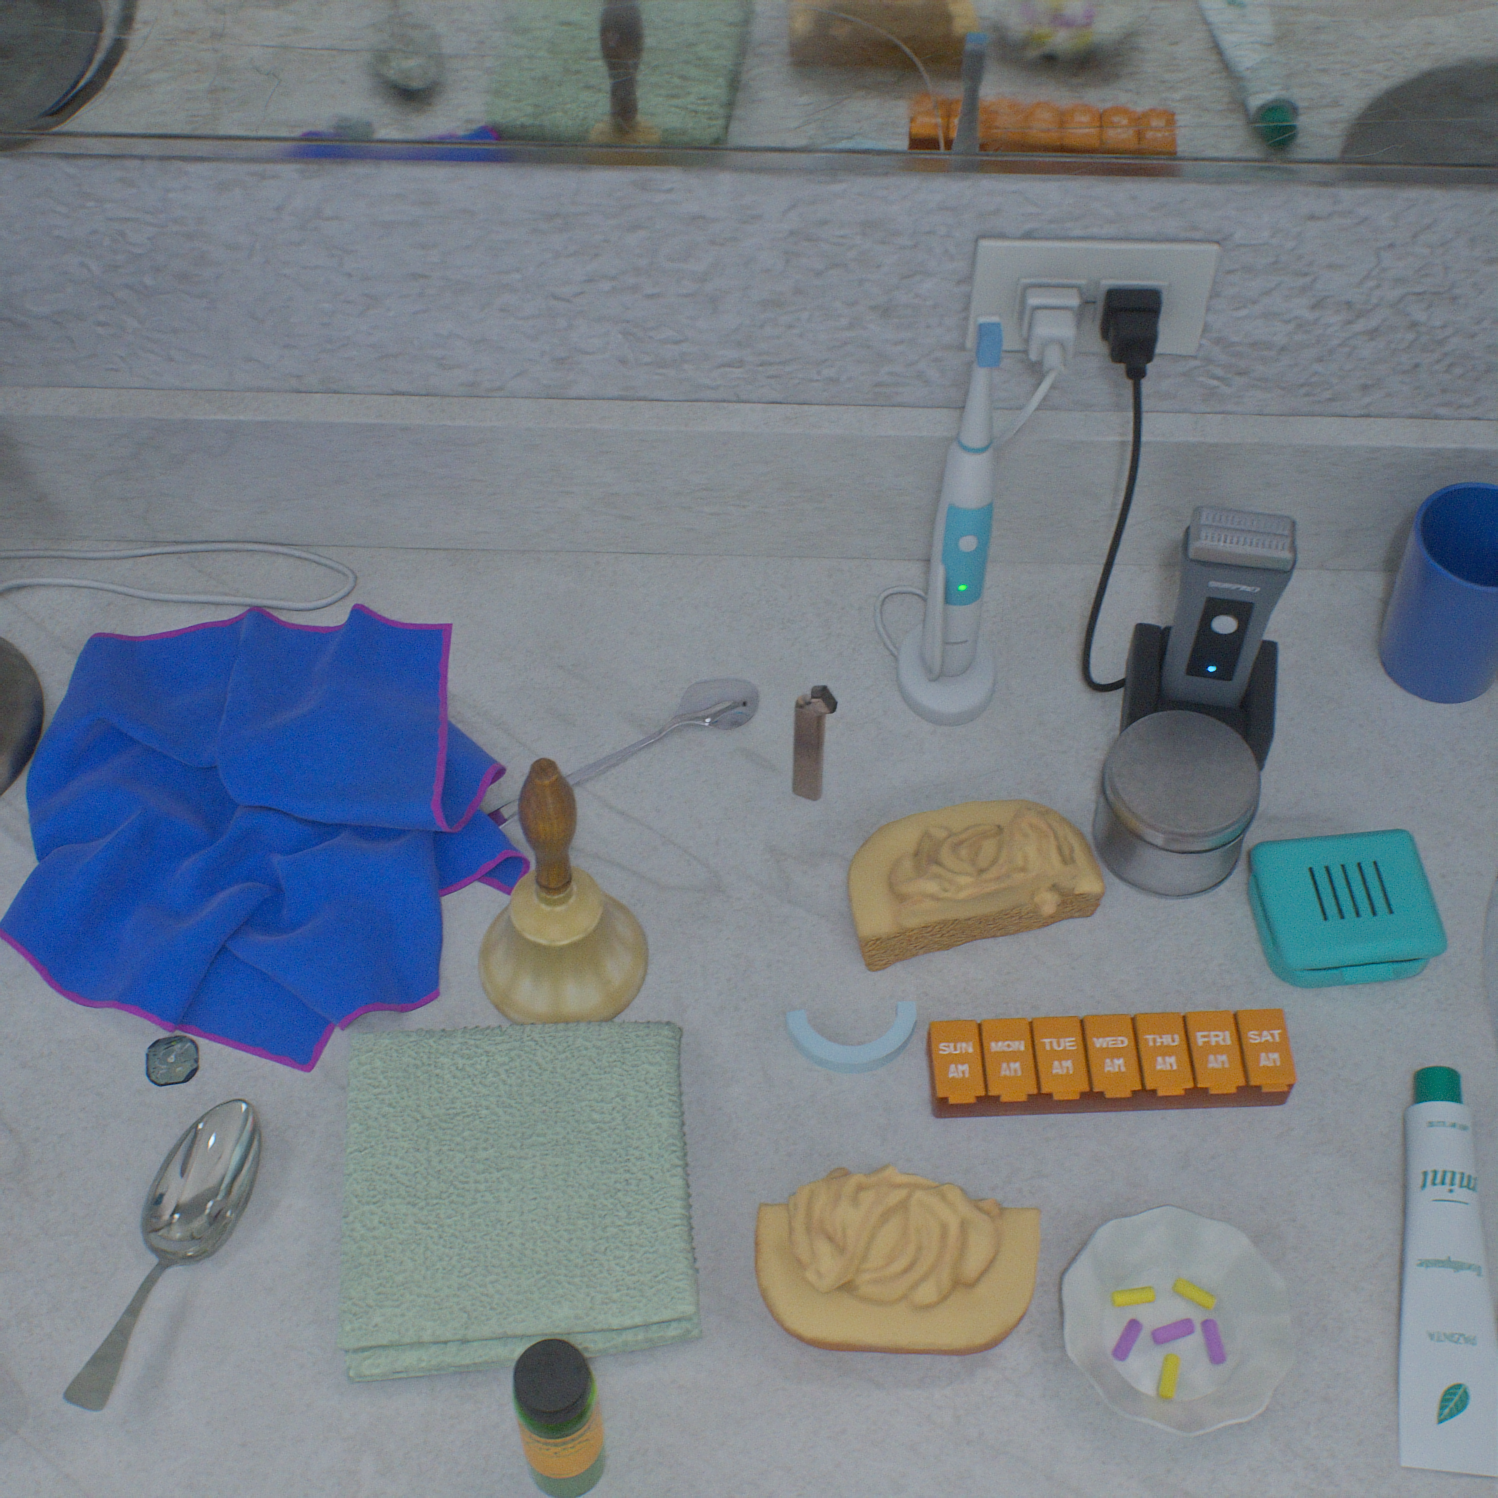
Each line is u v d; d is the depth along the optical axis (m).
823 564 1.234
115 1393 0.964
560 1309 0.963
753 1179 1.023
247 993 1.076
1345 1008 1.076
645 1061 1.030
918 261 1.088
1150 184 1.046
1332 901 1.073
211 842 1.122
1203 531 1.050
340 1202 1.016
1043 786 1.150
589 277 1.102
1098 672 1.192
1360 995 1.080
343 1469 0.946
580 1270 0.975
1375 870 1.083
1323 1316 0.987
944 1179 1.024
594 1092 1.025
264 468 1.188
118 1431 0.955
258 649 1.182
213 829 1.128
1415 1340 0.973
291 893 1.091
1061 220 1.065
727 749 1.162
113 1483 0.942
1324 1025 1.071
